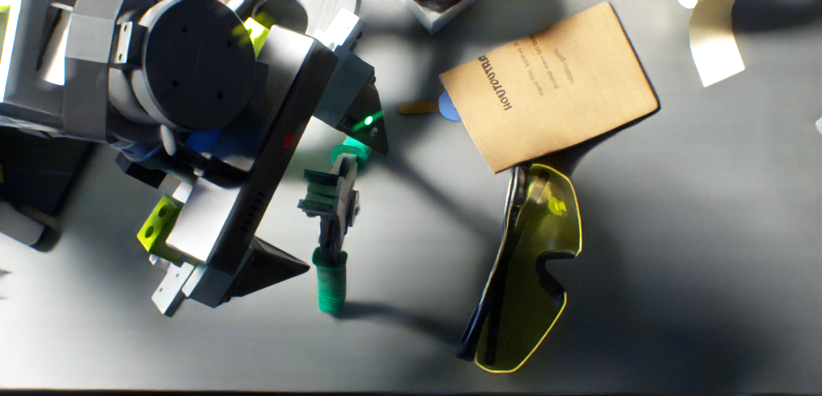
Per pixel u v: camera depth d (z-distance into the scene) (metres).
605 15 0.838
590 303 0.822
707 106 0.835
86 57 0.524
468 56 0.840
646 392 0.816
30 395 1.660
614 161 0.831
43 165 0.823
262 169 0.591
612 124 0.830
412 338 0.820
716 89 0.836
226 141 0.597
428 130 0.835
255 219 0.600
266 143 0.587
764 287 0.822
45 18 0.591
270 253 0.712
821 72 0.837
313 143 0.834
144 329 0.822
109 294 0.825
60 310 0.824
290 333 0.821
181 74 0.537
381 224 0.828
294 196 0.831
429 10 0.802
